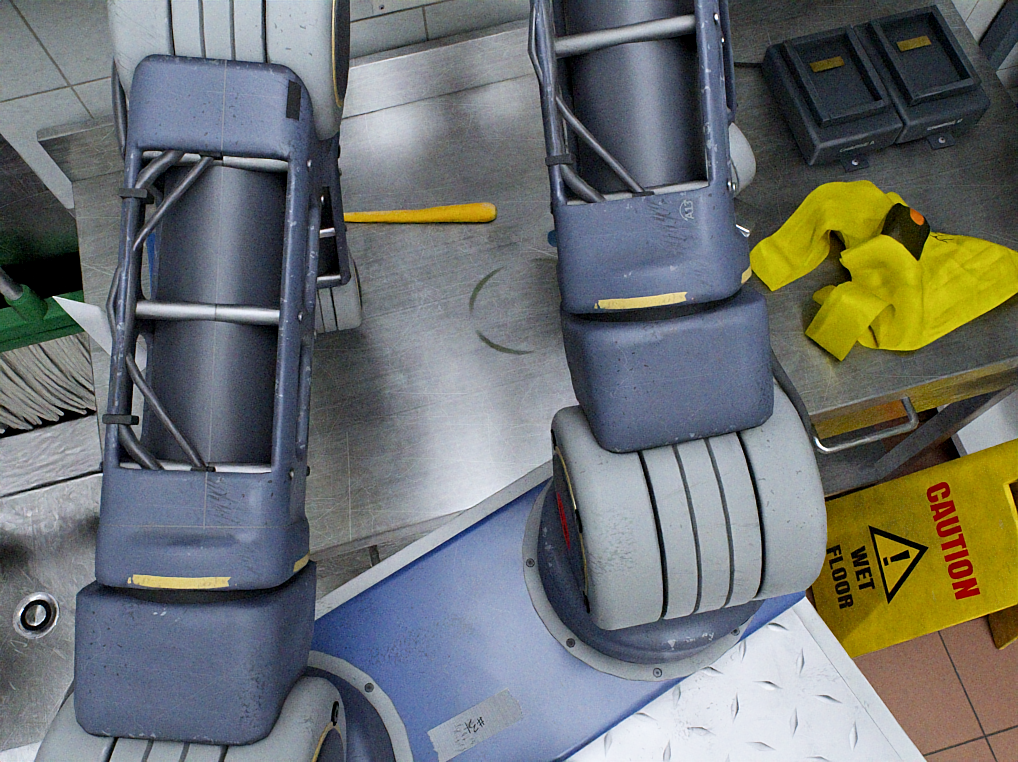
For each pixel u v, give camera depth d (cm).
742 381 39.1
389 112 109.3
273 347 39.4
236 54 37.6
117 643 35.5
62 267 124.4
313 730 38.0
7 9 86.2
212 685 35.5
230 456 37.6
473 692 56.2
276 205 39.6
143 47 37.2
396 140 107.7
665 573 40.3
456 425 93.9
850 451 160.0
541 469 65.7
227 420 37.6
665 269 37.1
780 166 105.2
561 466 43.1
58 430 156.0
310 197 41.1
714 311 38.3
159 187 40.9
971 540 130.7
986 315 97.4
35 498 173.7
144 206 38.4
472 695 56.1
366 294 99.9
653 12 37.1
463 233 102.6
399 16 100.3
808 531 40.1
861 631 154.9
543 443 92.9
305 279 43.0
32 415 142.0
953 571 134.1
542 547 52.1
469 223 103.1
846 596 158.9
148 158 37.7
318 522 90.2
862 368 95.4
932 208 102.7
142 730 36.2
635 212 37.6
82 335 128.3
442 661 56.9
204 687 35.6
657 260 37.5
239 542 36.0
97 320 85.9
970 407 125.7
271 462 36.8
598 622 42.7
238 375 38.0
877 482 159.9
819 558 41.0
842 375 95.1
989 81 109.3
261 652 35.8
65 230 117.5
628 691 56.0
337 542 89.4
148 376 41.9
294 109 37.8
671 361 38.3
